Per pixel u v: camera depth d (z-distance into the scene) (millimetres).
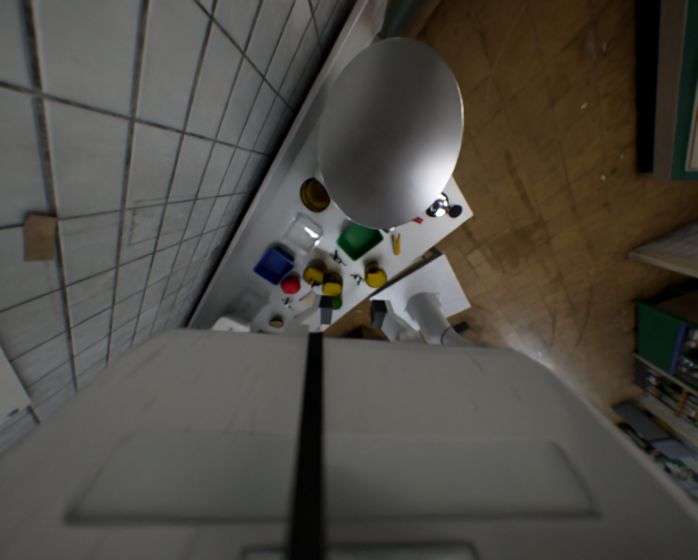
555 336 2227
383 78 169
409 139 197
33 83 91
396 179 221
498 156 1081
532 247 1461
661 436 3213
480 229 1365
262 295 682
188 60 141
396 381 66
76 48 95
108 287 228
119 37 105
